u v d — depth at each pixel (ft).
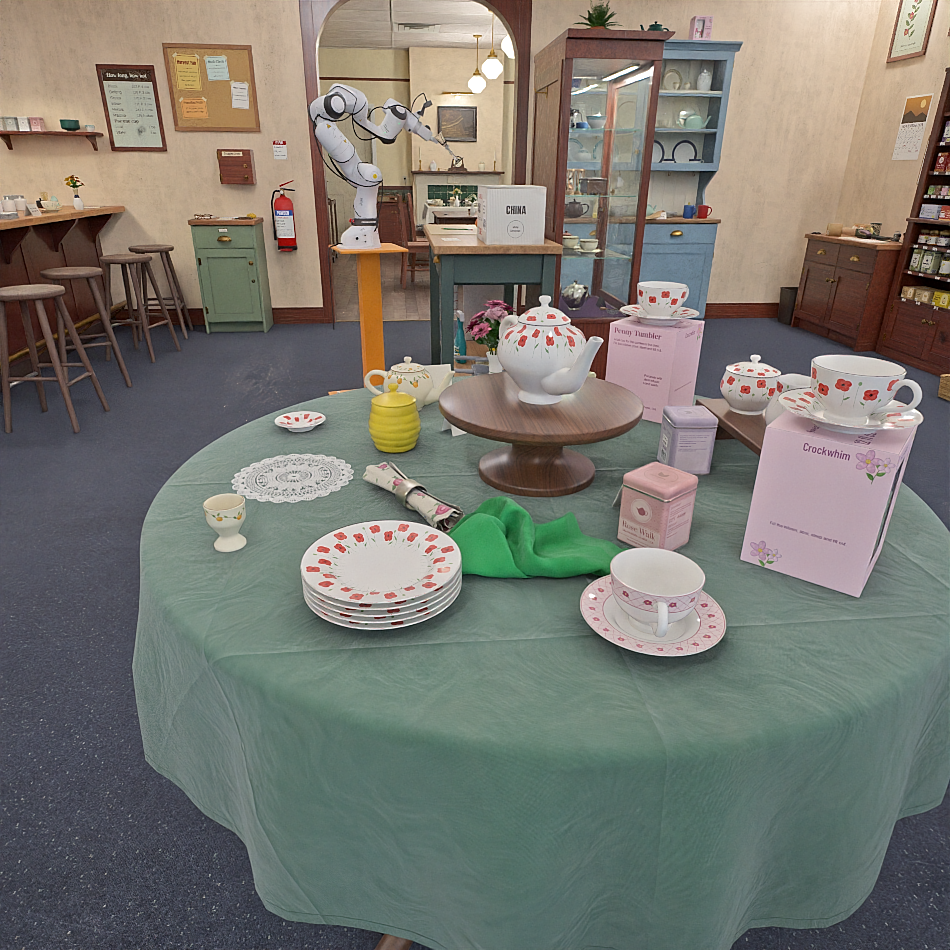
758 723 1.893
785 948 3.754
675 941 1.954
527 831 1.833
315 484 3.299
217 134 16.803
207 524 2.923
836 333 17.377
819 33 17.268
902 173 16.607
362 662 2.113
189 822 4.444
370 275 11.505
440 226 12.432
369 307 11.708
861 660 2.142
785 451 2.450
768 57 17.371
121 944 3.743
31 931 3.802
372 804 1.963
